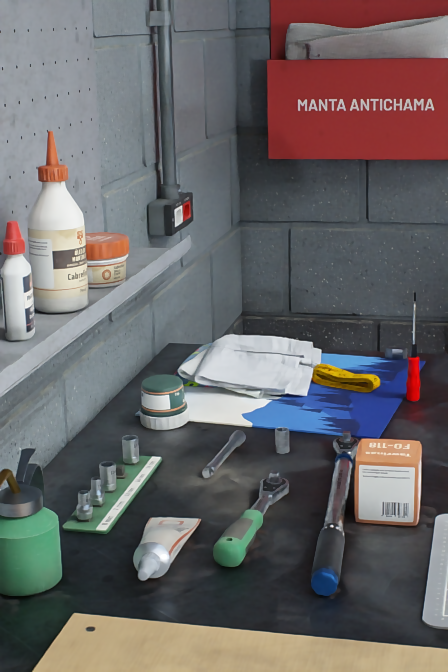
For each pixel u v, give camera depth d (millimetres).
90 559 1145
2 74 1190
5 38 1193
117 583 1094
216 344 1697
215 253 2237
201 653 935
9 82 1208
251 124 2387
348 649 936
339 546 1111
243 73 2363
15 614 1040
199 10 2047
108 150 1593
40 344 1008
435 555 1128
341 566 1117
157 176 1830
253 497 1284
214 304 2245
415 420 1515
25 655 972
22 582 1066
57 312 1177
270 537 1184
